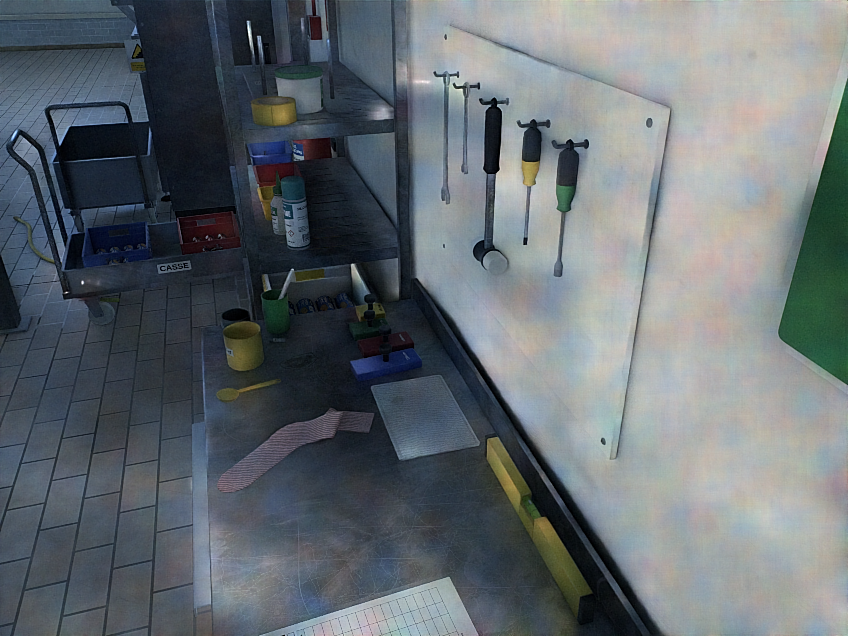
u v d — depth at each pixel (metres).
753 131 0.690
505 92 1.213
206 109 4.627
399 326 1.838
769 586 0.764
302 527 1.232
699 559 0.880
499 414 1.415
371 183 2.480
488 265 1.288
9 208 5.239
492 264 1.288
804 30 0.618
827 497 0.667
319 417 1.474
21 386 3.219
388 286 2.449
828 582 0.682
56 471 2.717
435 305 1.894
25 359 3.419
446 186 1.520
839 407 0.638
